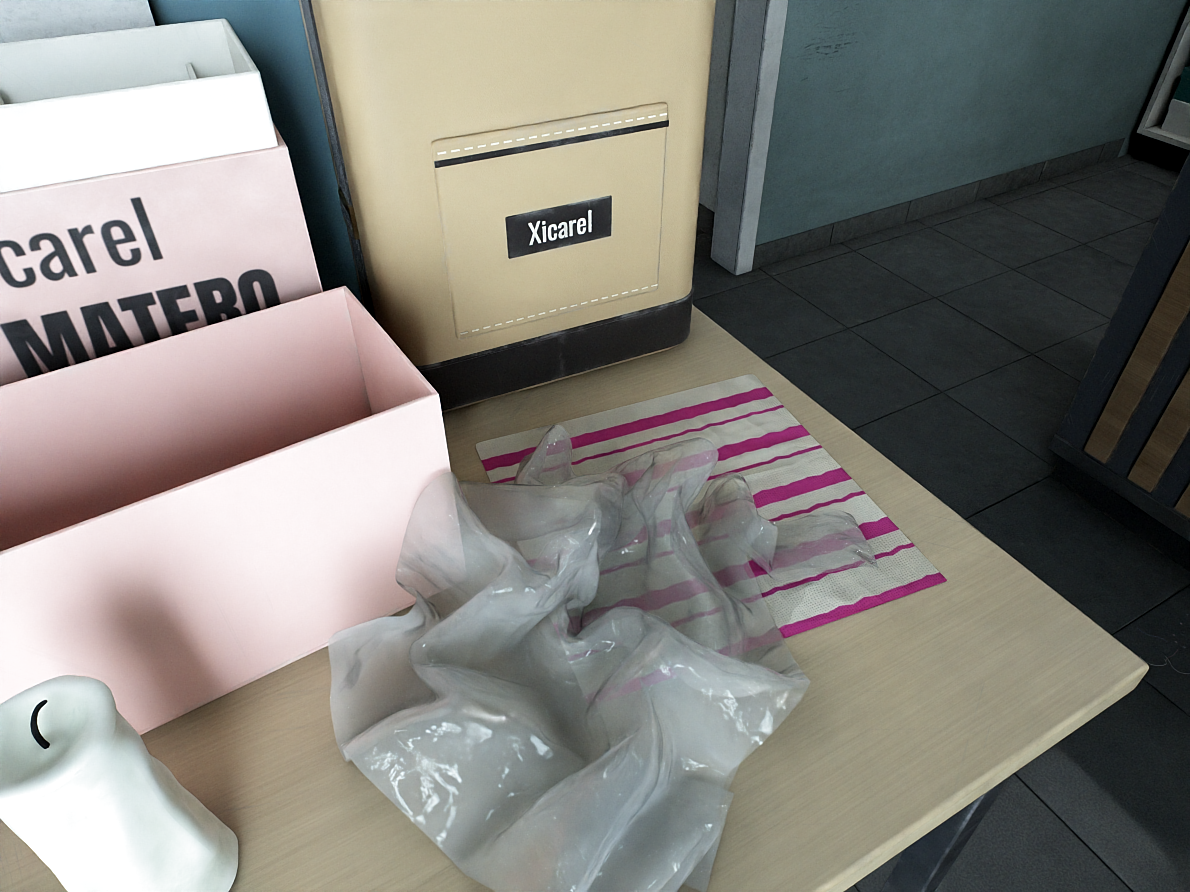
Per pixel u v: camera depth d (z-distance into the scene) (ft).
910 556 1.543
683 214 1.834
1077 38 7.853
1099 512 5.062
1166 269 4.147
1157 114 9.056
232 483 1.117
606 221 1.731
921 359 6.325
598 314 1.895
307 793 1.201
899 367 6.245
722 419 1.858
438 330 1.733
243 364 1.448
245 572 1.213
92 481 1.410
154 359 1.355
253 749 1.254
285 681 1.345
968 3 6.904
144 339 1.412
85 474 1.396
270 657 1.336
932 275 7.321
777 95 6.453
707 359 2.043
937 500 1.660
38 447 1.327
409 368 1.293
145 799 0.947
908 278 7.281
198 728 1.282
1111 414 4.630
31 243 1.251
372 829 1.161
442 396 1.834
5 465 1.314
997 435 5.628
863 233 7.895
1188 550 4.656
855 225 7.771
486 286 1.702
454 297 1.685
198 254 1.370
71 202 1.243
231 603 1.230
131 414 1.384
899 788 1.203
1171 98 9.014
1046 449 5.515
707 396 1.923
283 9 1.796
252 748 1.256
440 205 1.557
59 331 1.342
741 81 6.431
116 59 1.471
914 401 5.922
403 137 1.465
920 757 1.240
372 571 1.359
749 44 6.219
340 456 1.194
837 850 1.137
